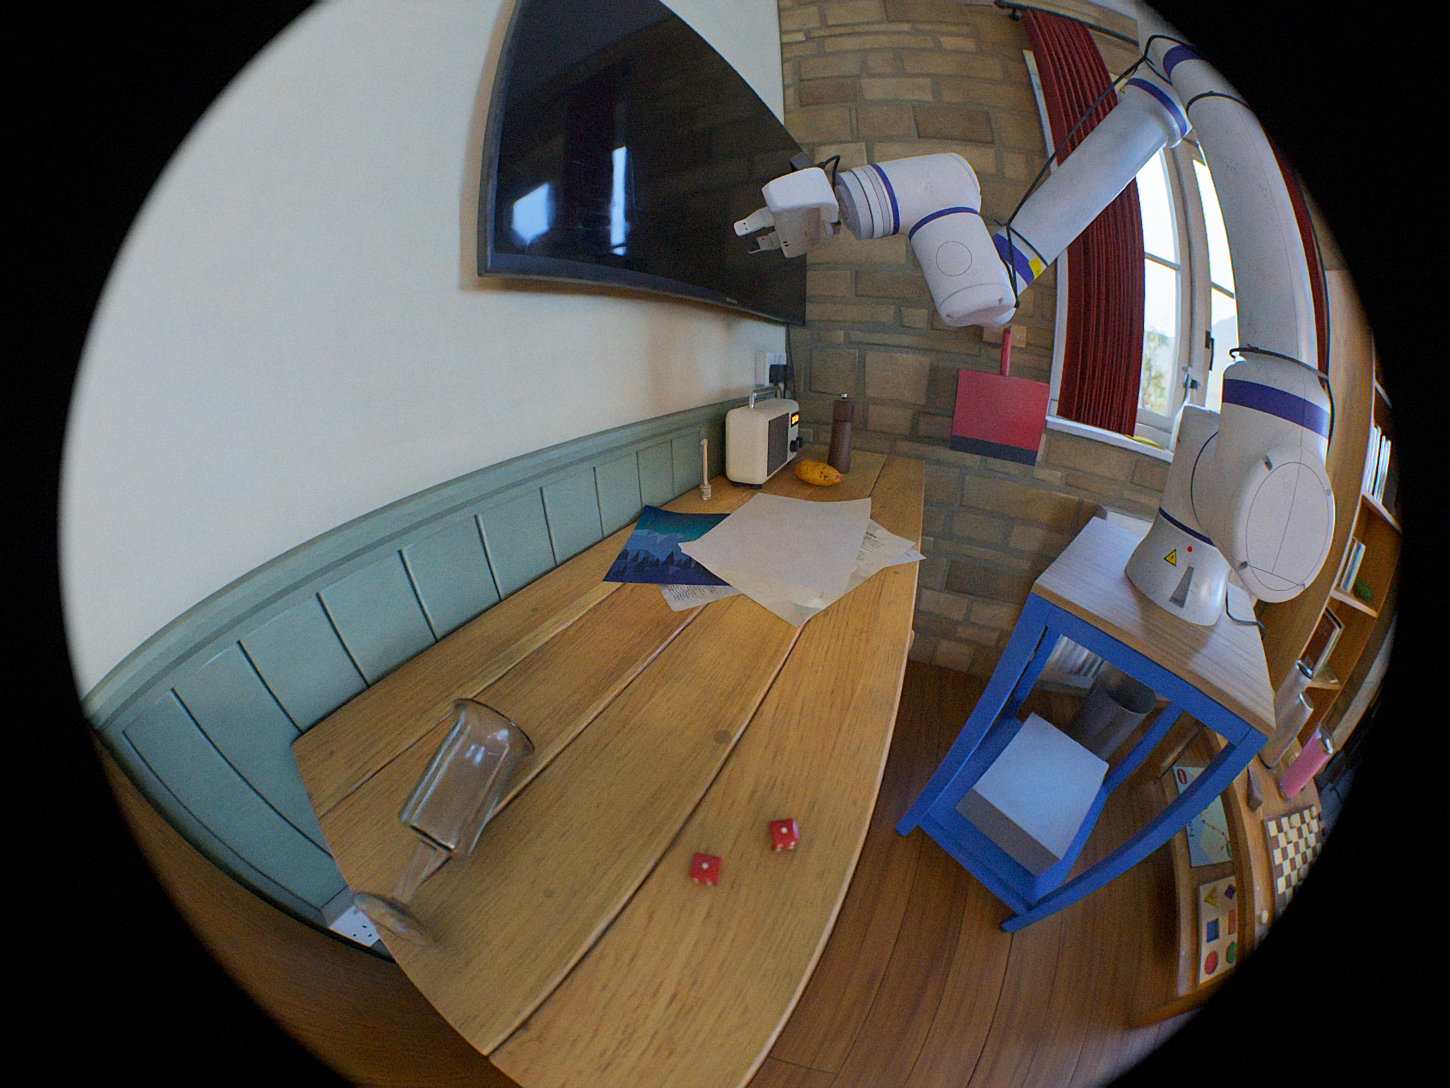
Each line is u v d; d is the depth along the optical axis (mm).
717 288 588
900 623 379
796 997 100
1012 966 333
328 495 227
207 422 106
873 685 305
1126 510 768
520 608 401
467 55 139
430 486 324
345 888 178
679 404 691
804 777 231
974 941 429
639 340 556
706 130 431
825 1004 372
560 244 312
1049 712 984
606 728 267
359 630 261
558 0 125
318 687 216
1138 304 514
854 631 372
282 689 180
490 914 125
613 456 552
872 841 726
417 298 255
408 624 312
